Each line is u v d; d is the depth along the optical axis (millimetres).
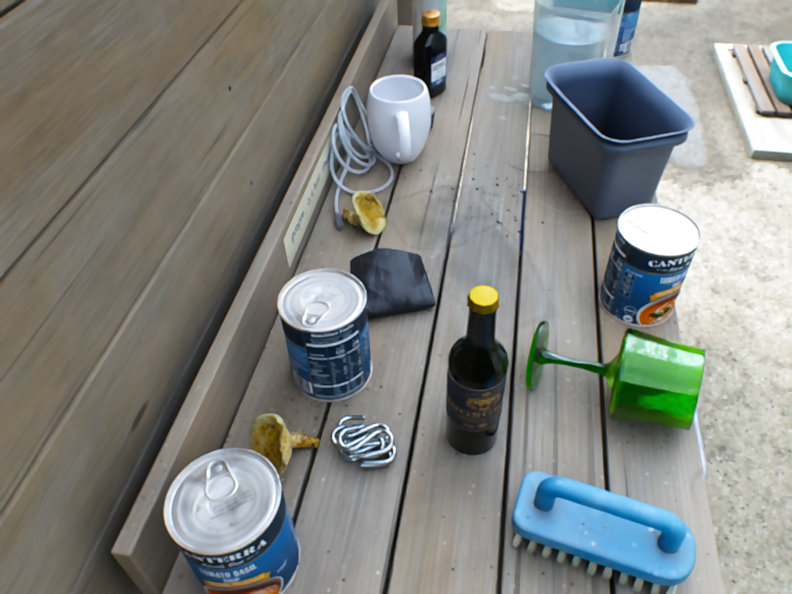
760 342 1807
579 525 553
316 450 677
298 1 878
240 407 697
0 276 397
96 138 476
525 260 853
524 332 766
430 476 637
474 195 953
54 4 419
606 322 776
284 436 619
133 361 559
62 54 431
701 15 3337
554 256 858
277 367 734
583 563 575
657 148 813
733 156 2444
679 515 606
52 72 423
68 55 437
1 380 409
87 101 461
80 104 454
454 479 634
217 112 670
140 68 522
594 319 779
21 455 434
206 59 635
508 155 1025
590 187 894
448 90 1174
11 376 417
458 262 852
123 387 548
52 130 429
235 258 755
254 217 801
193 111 619
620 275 739
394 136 958
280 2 813
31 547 453
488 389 573
